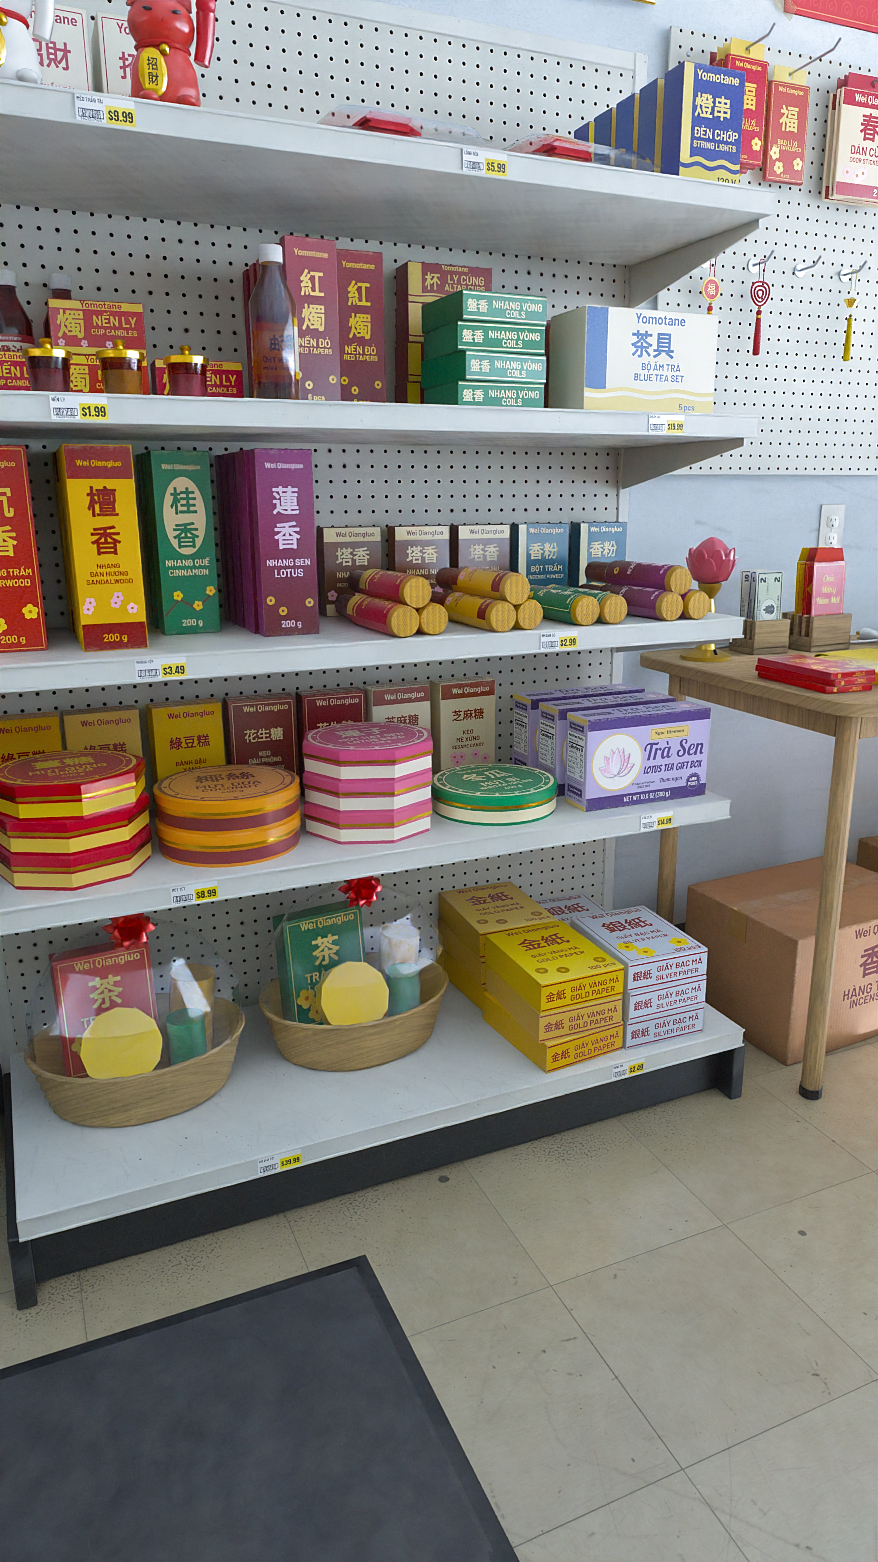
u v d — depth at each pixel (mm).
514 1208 1574
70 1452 1162
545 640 1538
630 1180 1637
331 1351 1297
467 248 1713
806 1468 1150
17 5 1148
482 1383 1263
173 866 1464
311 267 1377
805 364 2113
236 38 1510
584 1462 1159
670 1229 1527
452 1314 1370
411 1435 1180
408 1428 1189
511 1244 1498
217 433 1433
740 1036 1810
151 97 1217
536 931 1824
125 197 1412
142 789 1471
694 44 1843
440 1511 1091
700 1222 1541
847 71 1984
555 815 1687
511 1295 1402
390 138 1272
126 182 1346
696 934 2153
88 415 1208
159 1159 1460
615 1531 1081
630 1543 1069
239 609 1589
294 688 1793
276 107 1554
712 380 1594
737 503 2155
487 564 1824
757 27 1909
